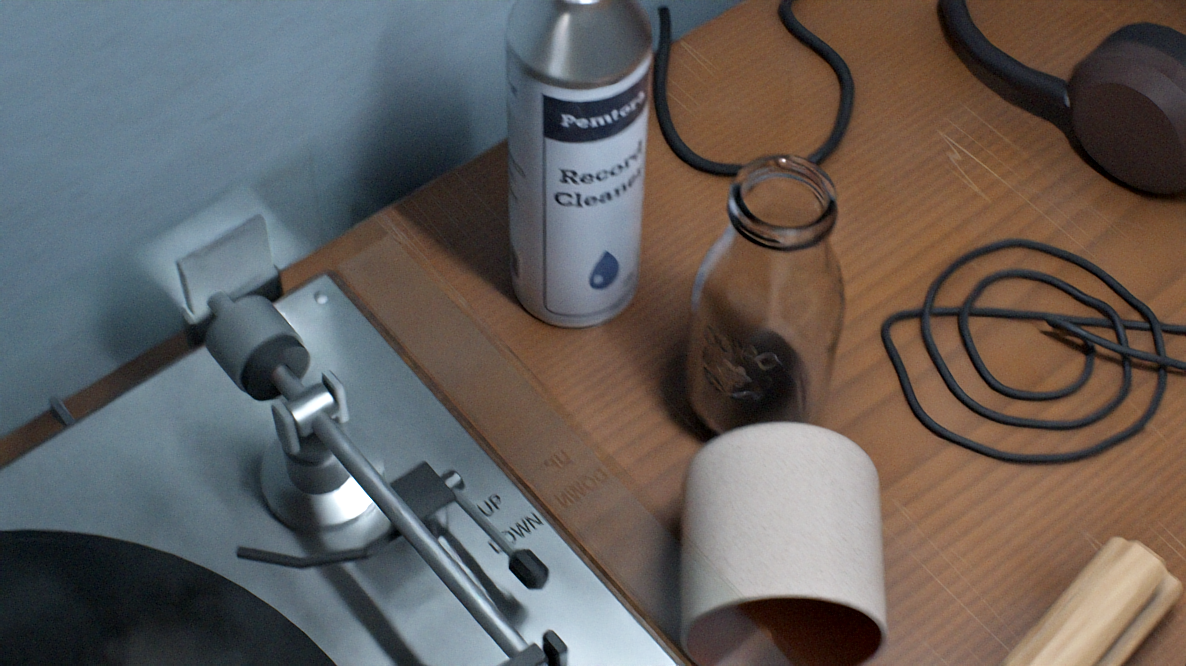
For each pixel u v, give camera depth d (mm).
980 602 795
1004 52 948
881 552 746
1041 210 922
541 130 766
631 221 828
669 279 889
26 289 825
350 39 862
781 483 734
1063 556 810
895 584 799
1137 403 857
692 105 954
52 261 824
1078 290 888
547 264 835
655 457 832
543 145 773
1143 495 829
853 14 995
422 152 958
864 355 868
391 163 946
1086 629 740
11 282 815
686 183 924
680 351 866
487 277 887
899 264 899
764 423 757
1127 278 899
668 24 977
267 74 840
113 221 835
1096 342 857
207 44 801
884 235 909
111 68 771
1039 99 965
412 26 886
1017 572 804
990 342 875
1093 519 821
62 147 782
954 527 817
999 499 825
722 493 741
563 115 754
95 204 819
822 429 754
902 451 838
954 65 977
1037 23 997
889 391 857
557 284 844
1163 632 789
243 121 850
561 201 797
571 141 766
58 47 743
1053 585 801
